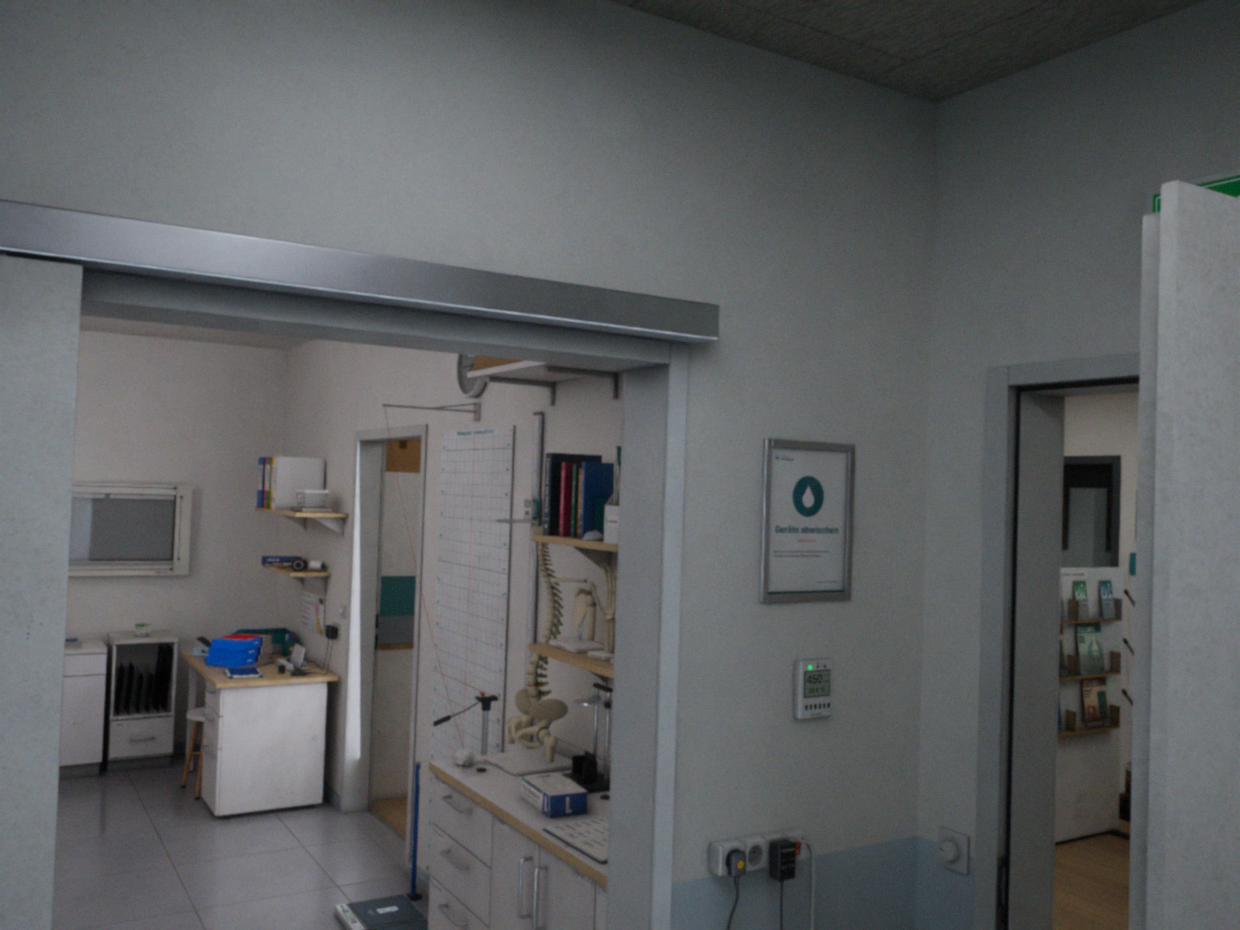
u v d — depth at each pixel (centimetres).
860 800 227.4
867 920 228.2
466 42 181.2
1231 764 86.0
